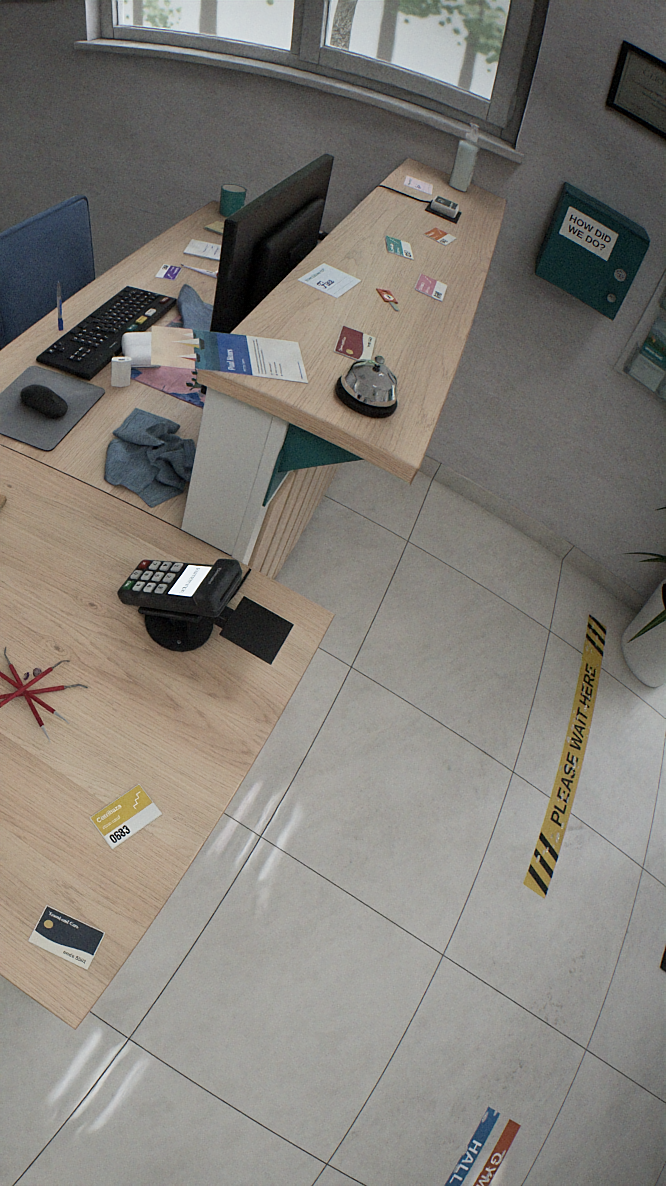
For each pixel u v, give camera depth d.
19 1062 1.355
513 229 1.145
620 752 1.469
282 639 0.852
